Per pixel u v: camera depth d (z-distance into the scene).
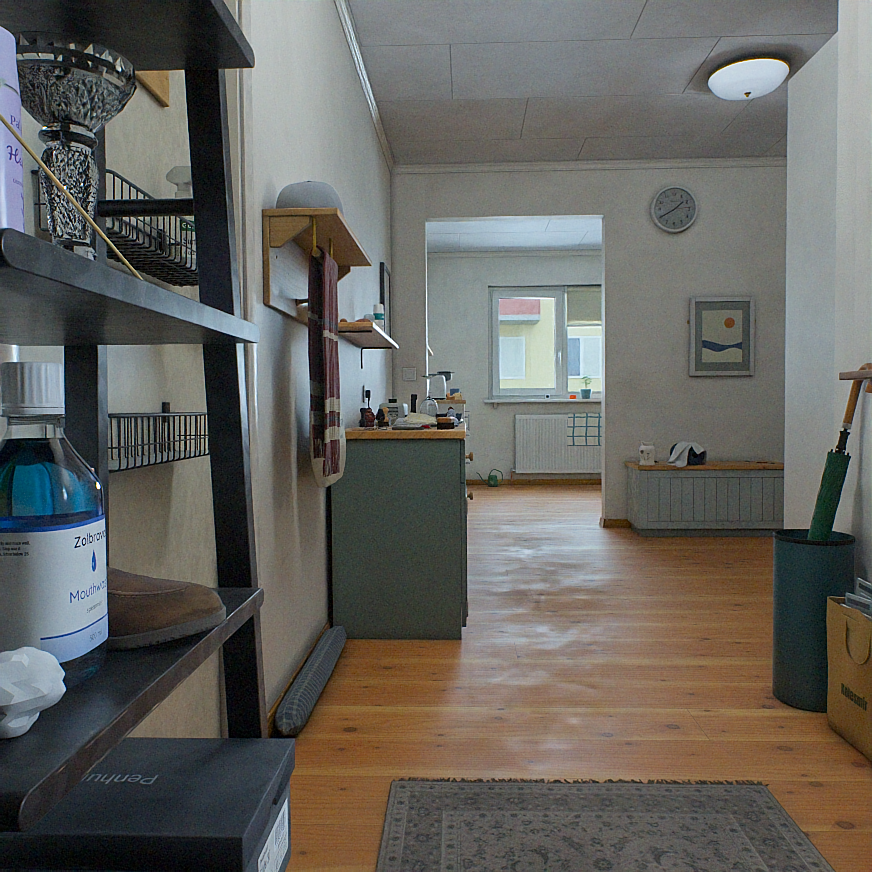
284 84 2.068
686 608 2.990
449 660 2.397
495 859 1.332
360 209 3.553
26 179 0.956
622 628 2.728
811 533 2.028
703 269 4.918
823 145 2.476
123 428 1.222
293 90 2.176
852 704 1.747
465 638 2.625
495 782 1.603
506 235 7.010
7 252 0.341
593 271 7.705
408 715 1.971
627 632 2.679
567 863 1.317
